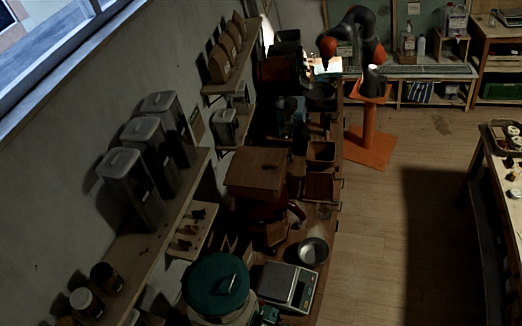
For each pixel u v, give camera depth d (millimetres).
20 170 797
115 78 1039
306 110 1997
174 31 1313
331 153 1422
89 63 948
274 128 2149
